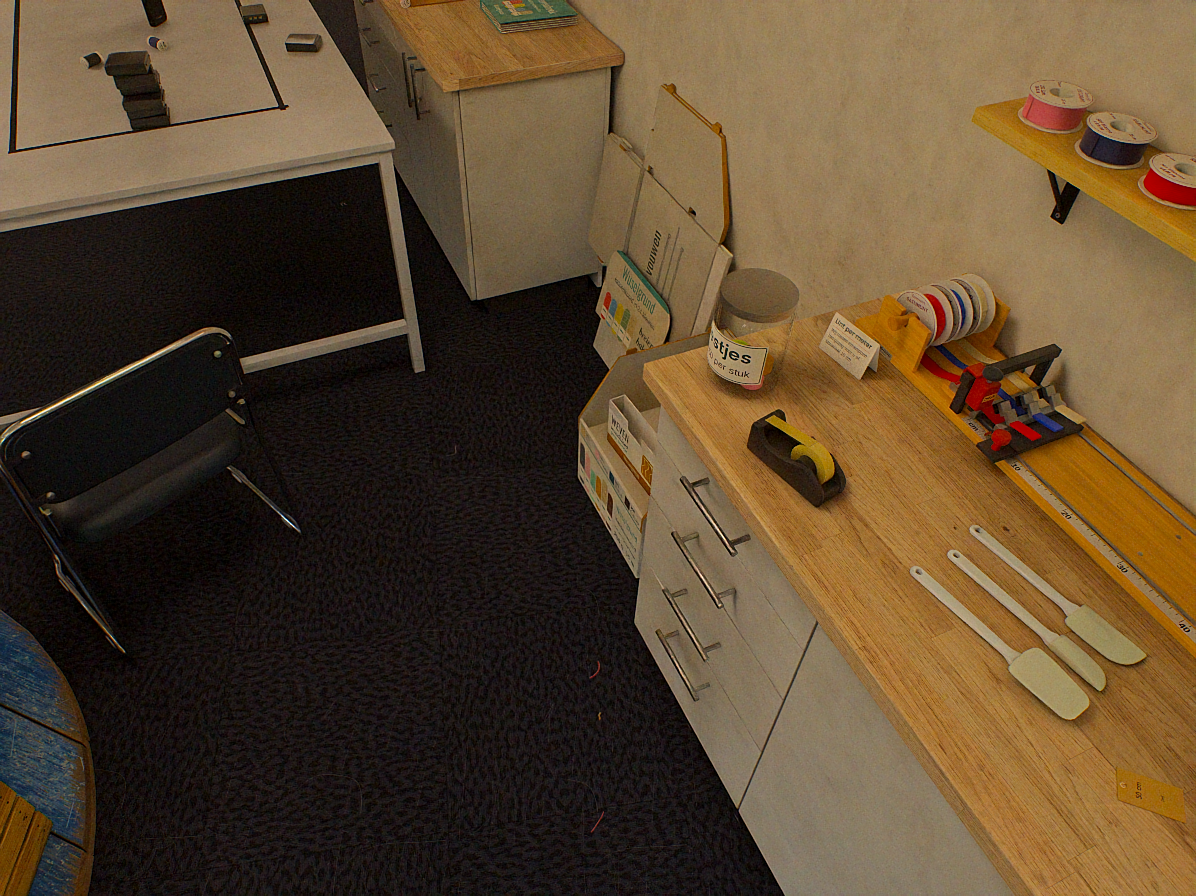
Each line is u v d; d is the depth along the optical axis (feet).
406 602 6.976
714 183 6.962
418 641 6.729
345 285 9.946
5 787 5.020
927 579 3.671
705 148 6.987
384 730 6.213
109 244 10.381
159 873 5.498
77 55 7.956
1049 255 4.338
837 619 3.543
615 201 8.501
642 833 5.765
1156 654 3.473
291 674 6.499
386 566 7.216
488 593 7.060
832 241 5.934
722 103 6.713
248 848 5.621
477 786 5.952
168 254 10.272
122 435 5.361
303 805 5.825
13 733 5.923
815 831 4.544
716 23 6.475
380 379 8.839
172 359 5.297
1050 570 3.751
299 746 6.111
